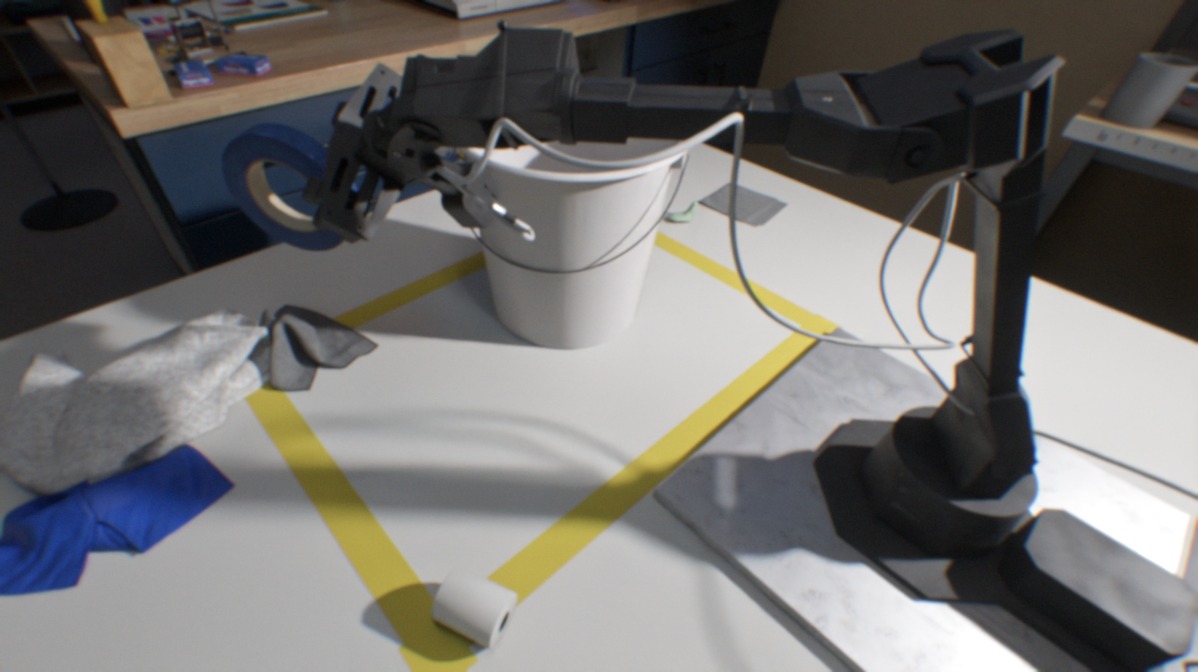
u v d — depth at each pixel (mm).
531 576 508
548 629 475
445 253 890
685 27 1657
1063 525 490
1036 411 681
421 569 509
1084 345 776
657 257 903
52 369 639
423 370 696
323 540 527
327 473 581
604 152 768
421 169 396
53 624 464
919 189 1910
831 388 679
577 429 636
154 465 560
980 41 315
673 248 924
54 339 714
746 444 611
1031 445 418
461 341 738
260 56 947
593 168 284
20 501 545
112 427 552
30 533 498
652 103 334
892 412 653
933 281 880
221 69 930
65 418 568
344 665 449
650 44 1587
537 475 588
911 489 495
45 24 1122
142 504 534
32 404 594
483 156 351
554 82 342
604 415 652
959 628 474
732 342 756
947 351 757
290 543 523
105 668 441
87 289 1942
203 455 586
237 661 448
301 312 768
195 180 956
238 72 931
